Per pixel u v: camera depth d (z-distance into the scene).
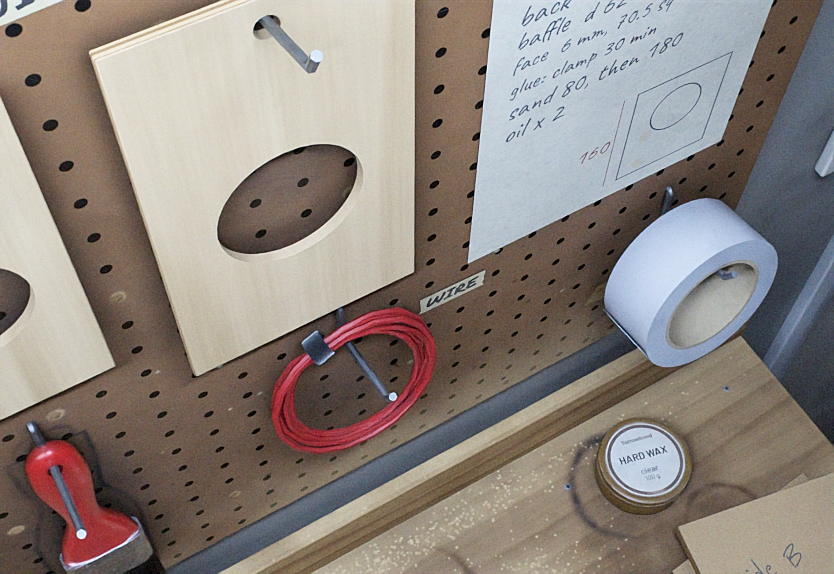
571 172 0.699
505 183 0.667
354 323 0.676
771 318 1.257
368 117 0.527
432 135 0.591
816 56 0.819
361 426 0.751
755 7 0.665
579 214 0.750
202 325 0.582
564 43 0.589
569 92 0.628
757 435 1.083
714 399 1.101
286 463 0.805
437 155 0.607
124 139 0.456
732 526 1.009
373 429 0.757
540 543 1.020
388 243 0.617
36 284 0.491
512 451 1.035
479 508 1.036
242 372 0.674
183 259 0.533
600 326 0.925
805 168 0.972
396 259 0.633
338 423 0.800
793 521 1.013
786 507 1.020
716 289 0.849
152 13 0.430
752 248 0.784
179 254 0.529
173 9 0.434
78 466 0.627
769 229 1.039
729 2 0.645
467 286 0.742
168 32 0.427
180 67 0.443
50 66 0.424
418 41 0.526
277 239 0.588
